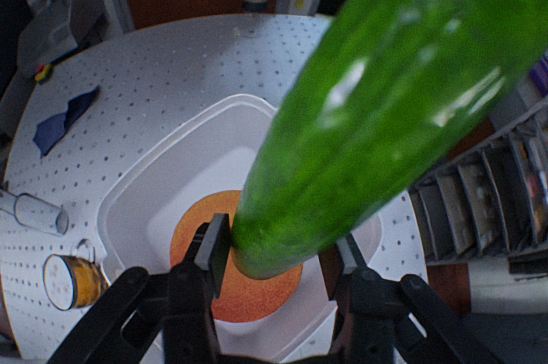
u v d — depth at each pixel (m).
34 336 0.164
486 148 0.623
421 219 1.160
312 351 0.343
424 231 1.138
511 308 0.707
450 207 0.867
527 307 0.561
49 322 0.213
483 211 0.726
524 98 0.594
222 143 0.356
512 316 0.647
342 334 0.052
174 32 0.543
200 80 0.489
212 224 0.091
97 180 0.363
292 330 0.235
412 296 0.058
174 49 0.515
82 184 0.351
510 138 0.462
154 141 0.418
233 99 0.288
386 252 0.434
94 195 0.353
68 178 0.344
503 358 0.398
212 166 0.380
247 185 0.071
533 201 0.441
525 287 0.631
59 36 0.446
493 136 0.566
